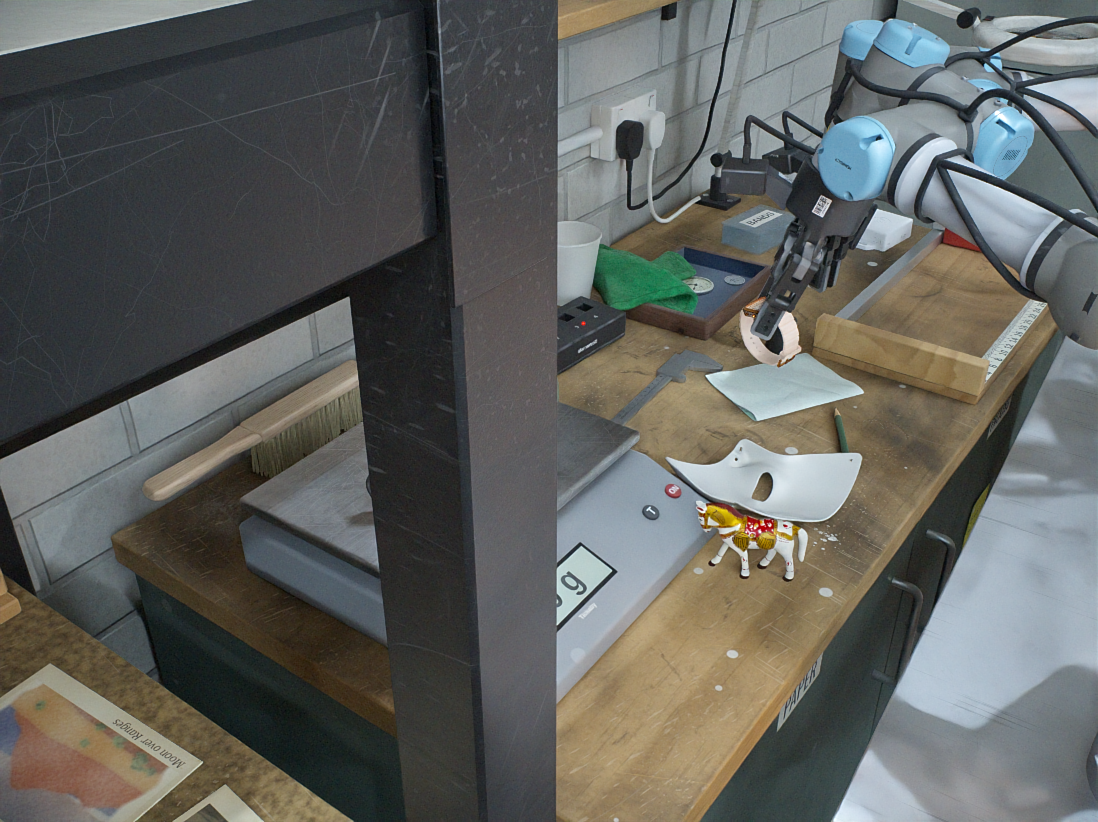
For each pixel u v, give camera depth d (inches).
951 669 35.08
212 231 10.88
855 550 39.70
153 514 41.65
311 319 47.24
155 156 10.08
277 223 11.53
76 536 40.81
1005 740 32.60
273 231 11.52
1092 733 32.82
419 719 19.57
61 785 23.67
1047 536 40.87
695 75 67.74
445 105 12.70
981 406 48.16
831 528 40.80
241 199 11.04
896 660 53.32
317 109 11.48
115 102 9.58
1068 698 34.01
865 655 46.84
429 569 17.30
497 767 19.53
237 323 11.52
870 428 46.66
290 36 10.96
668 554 37.42
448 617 17.57
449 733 19.15
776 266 40.88
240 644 38.63
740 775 36.33
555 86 14.50
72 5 12.02
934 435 46.18
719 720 32.88
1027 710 33.60
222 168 10.73
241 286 11.40
